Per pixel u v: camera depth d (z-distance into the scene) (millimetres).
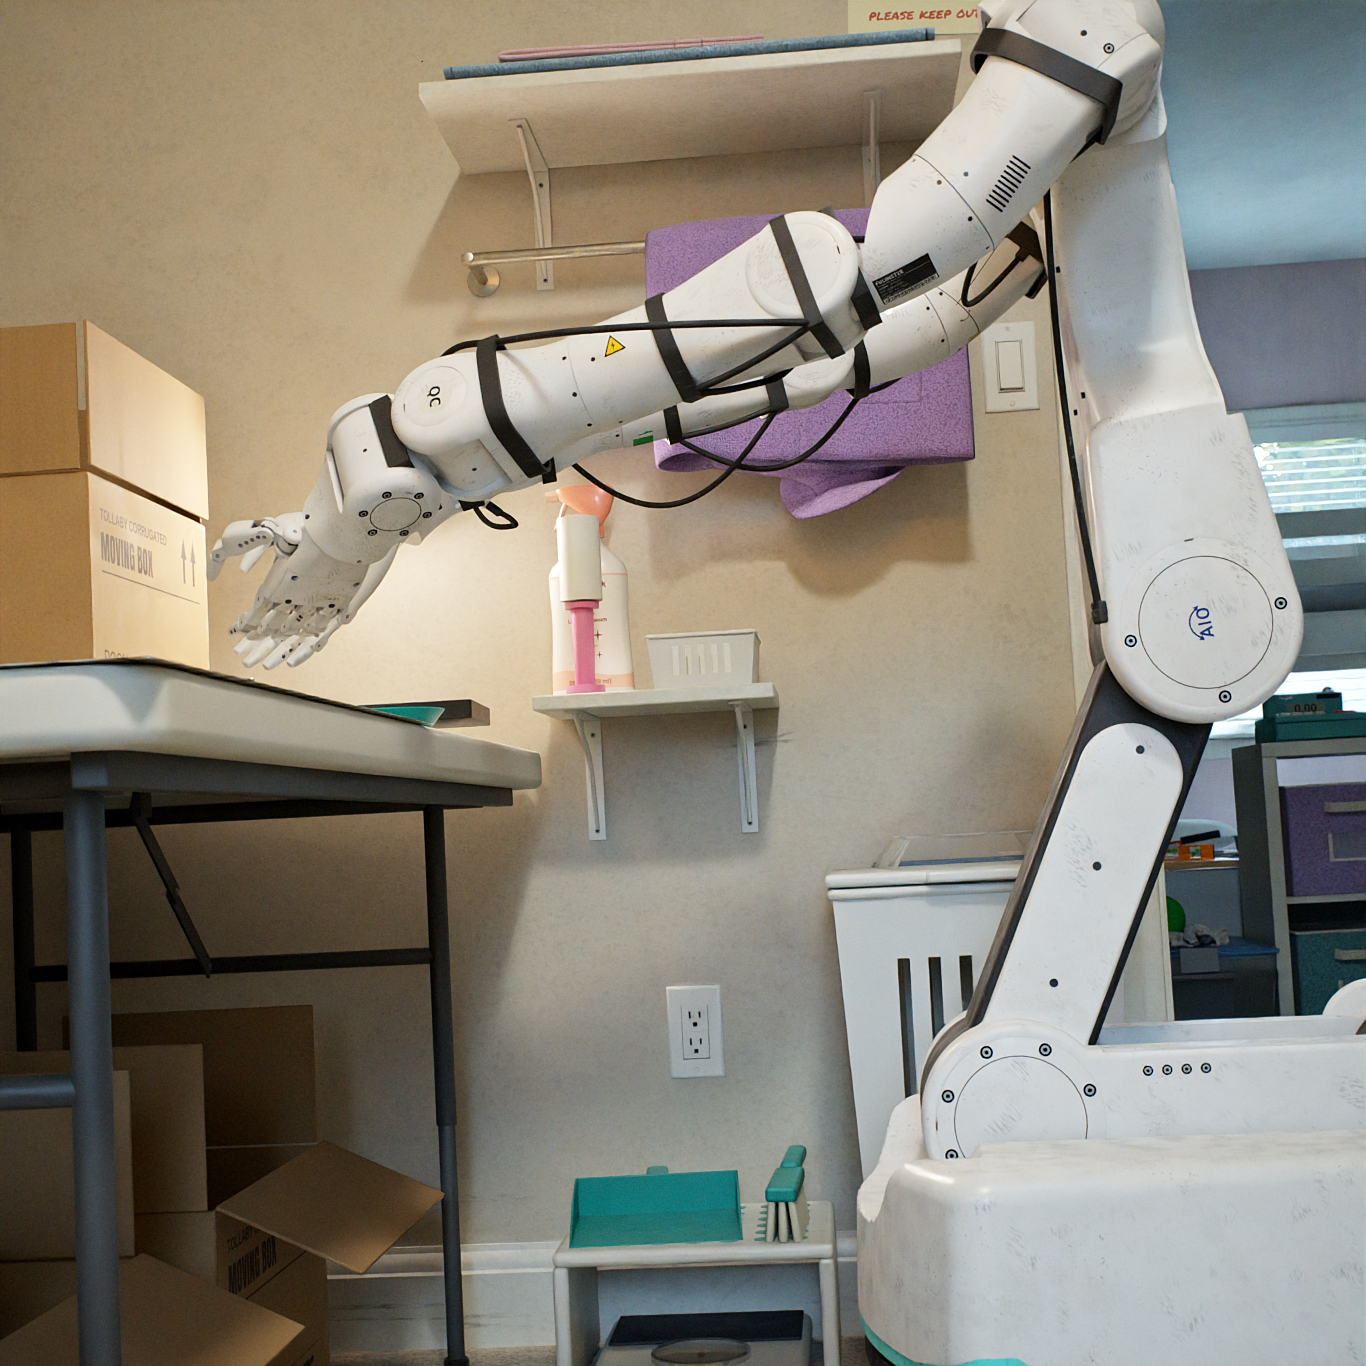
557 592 2601
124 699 1117
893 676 2639
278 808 2500
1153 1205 1466
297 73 2758
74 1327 1527
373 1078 2660
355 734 1582
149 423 2374
